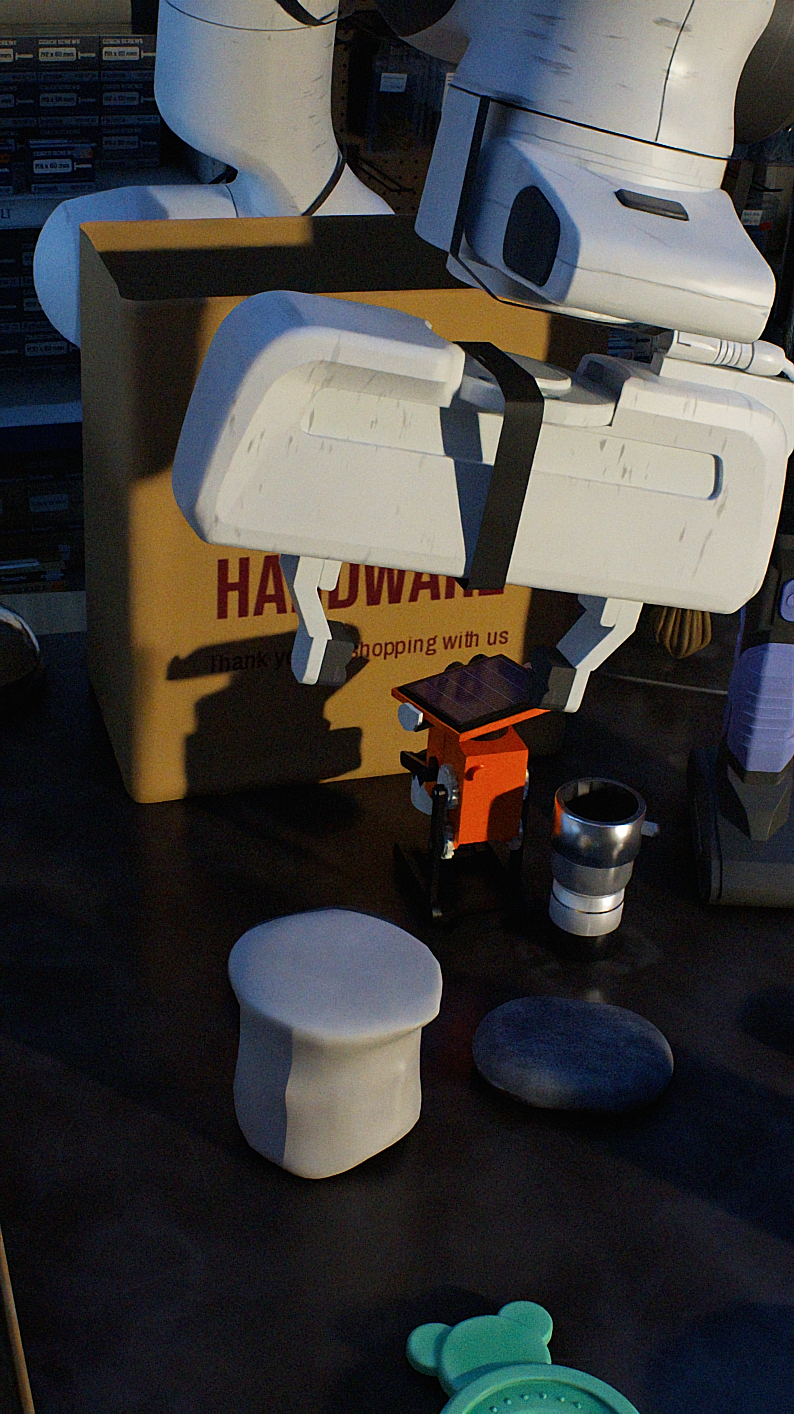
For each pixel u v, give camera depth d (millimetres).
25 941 742
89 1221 603
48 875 786
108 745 889
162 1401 536
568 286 449
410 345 506
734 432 558
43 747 883
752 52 569
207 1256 592
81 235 825
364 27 2508
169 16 1017
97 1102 657
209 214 1117
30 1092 659
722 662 1012
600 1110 657
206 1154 637
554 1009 692
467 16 520
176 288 866
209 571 794
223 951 745
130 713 819
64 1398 534
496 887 800
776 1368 561
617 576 568
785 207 2933
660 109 480
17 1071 669
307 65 1032
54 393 2506
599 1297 586
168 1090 666
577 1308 581
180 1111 656
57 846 806
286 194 1084
